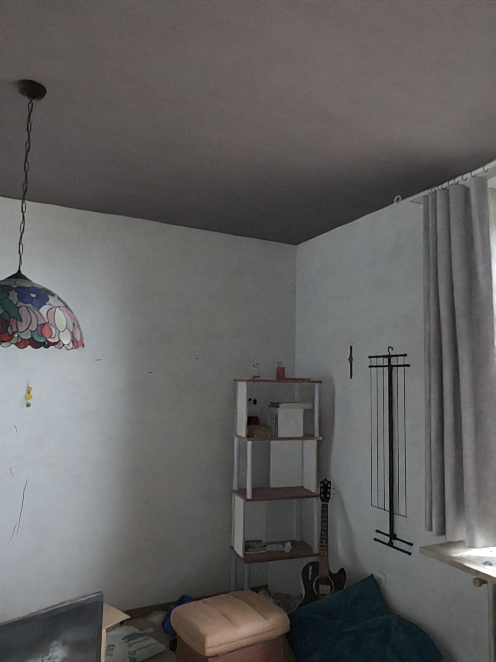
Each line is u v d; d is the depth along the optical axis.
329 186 2.963
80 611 2.352
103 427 3.398
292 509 4.005
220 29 1.661
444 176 2.786
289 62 1.825
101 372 3.421
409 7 1.547
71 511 3.266
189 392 3.694
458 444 2.540
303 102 2.083
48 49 1.781
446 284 2.610
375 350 3.277
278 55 1.787
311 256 4.016
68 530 3.248
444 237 2.646
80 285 3.404
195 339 3.748
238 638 2.508
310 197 3.144
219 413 3.788
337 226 3.711
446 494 2.497
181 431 3.643
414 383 2.959
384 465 3.136
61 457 3.264
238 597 2.857
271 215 3.498
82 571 3.267
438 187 2.753
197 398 3.718
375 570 3.146
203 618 2.590
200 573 3.622
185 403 3.673
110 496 3.383
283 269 4.146
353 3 1.535
